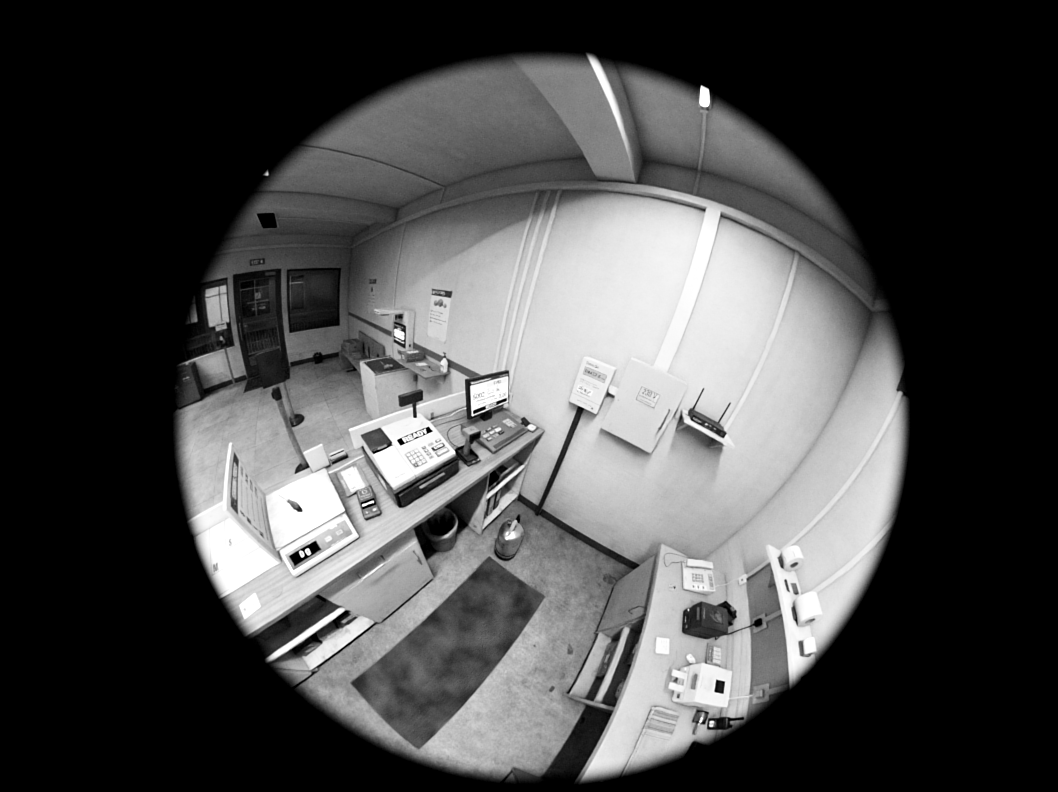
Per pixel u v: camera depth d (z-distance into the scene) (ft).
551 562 5.059
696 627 1.727
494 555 4.859
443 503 2.751
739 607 1.941
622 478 4.535
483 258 4.472
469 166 3.086
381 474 2.407
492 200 3.726
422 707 1.318
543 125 1.633
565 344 4.240
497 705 1.761
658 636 1.894
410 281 6.248
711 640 1.690
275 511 1.242
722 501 3.404
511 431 4.593
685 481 3.769
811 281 1.374
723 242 2.063
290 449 4.744
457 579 4.015
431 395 7.457
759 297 2.085
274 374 2.916
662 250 2.674
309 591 1.016
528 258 3.890
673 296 2.897
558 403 4.784
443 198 4.334
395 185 3.583
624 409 3.731
